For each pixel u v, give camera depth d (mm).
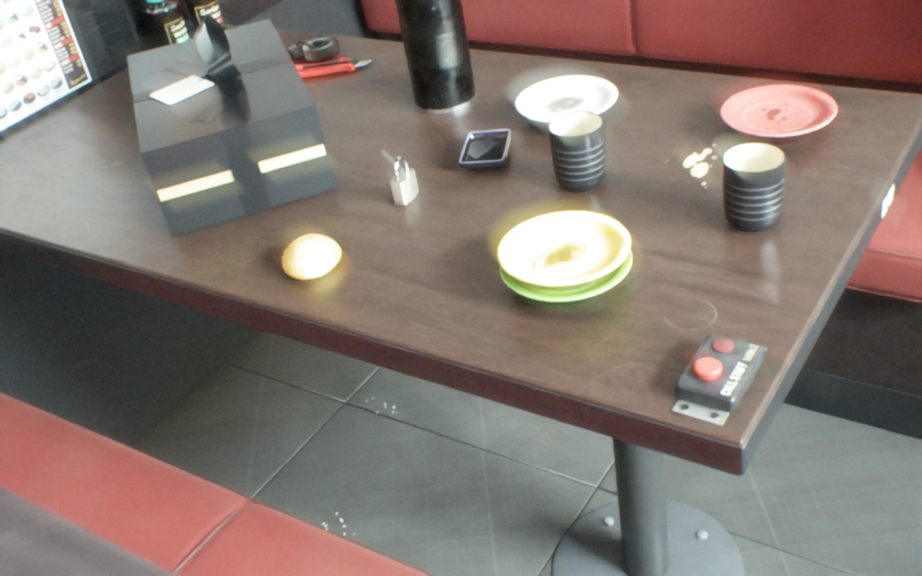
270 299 1261
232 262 1345
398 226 1354
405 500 1976
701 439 970
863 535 1745
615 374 1050
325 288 1261
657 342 1080
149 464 1484
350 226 1374
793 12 1923
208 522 1367
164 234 1435
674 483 1905
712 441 963
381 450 2100
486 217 1338
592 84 1555
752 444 970
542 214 1323
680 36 2077
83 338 2065
